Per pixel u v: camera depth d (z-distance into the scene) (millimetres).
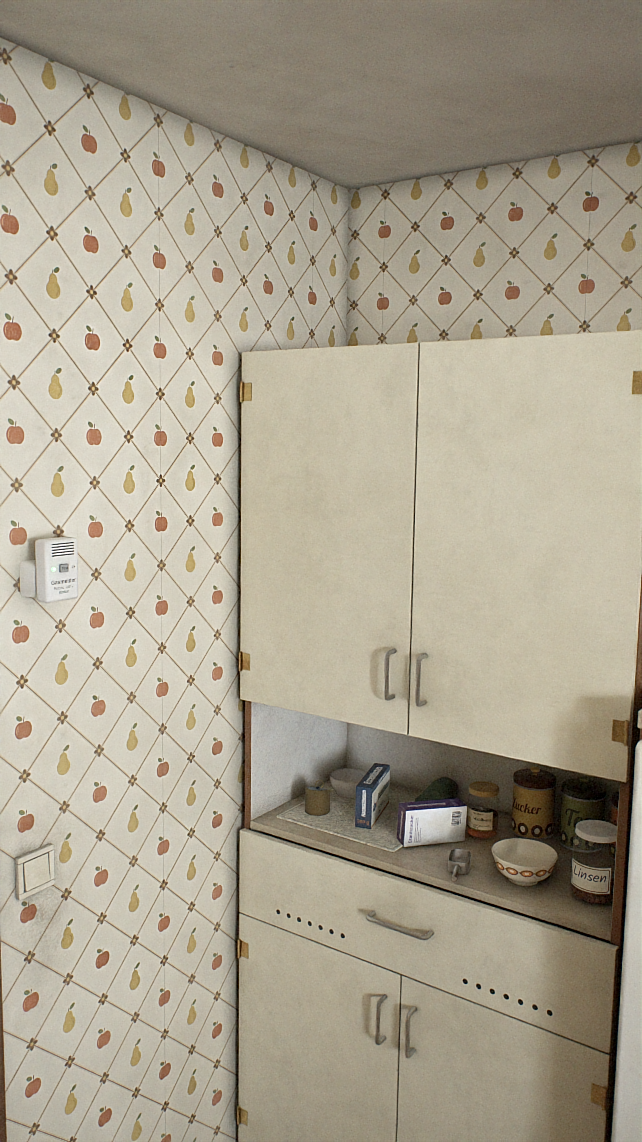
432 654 1844
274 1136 2219
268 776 2235
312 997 2109
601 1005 1715
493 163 2130
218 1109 2248
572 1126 1772
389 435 1851
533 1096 1814
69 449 1698
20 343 1591
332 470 1937
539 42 1492
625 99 1728
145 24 1452
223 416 2044
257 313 2110
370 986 2013
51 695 1713
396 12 1398
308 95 1735
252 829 2200
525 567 1715
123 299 1775
